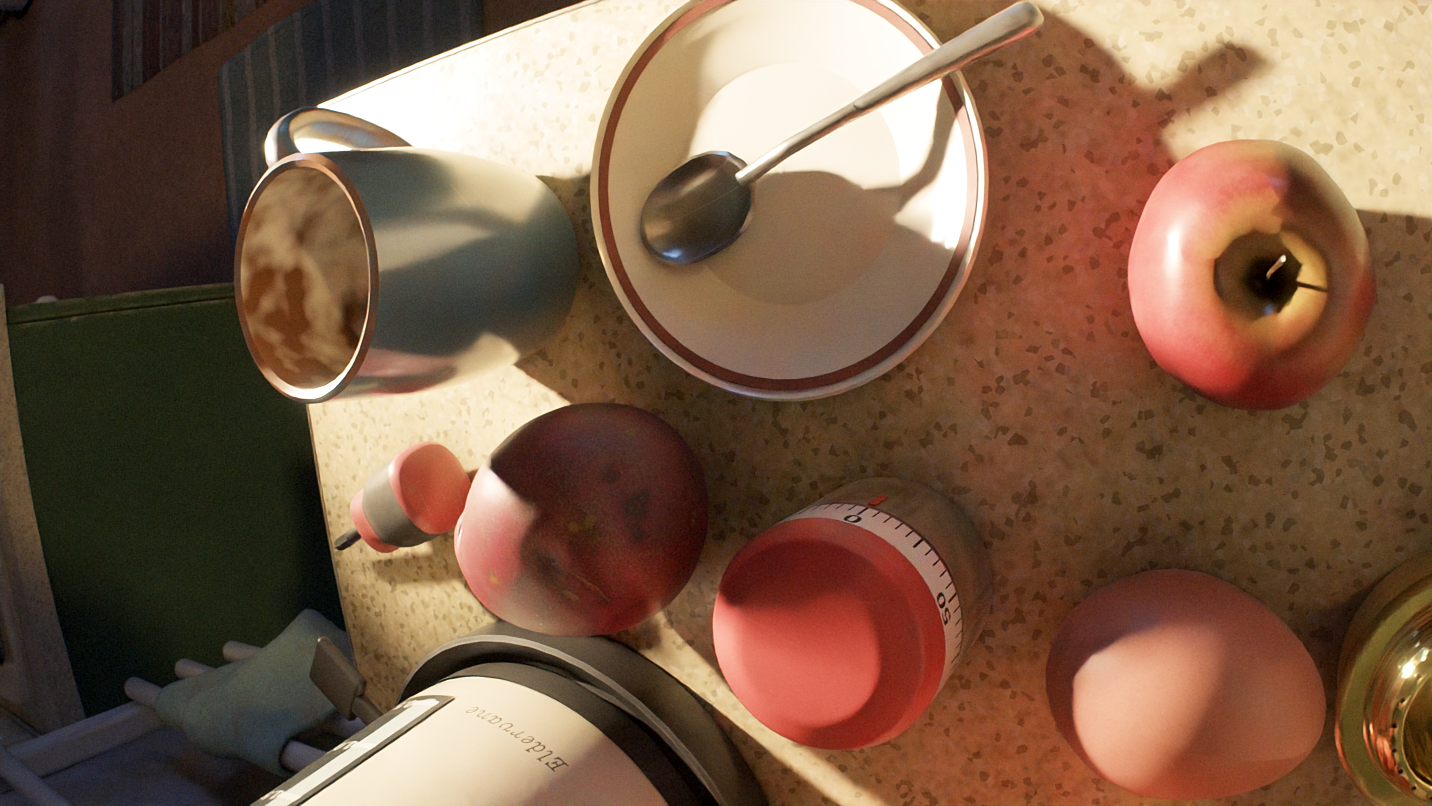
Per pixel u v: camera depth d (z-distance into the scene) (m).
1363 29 0.192
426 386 0.290
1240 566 0.234
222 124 1.851
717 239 0.287
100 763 0.804
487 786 0.278
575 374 0.337
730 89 0.283
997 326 0.260
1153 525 0.246
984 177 0.239
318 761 0.292
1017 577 0.268
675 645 0.335
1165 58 0.222
